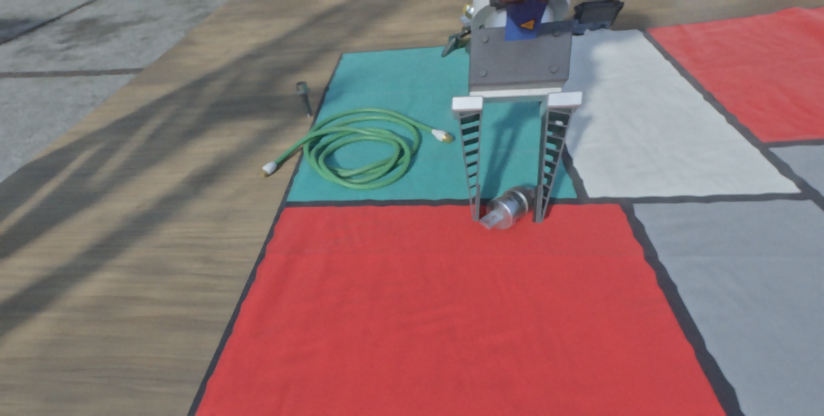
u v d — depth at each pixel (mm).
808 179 357
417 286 319
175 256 373
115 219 423
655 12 666
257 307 320
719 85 483
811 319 267
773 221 328
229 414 260
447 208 380
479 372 263
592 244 330
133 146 532
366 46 704
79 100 2011
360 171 421
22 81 2256
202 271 356
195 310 325
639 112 463
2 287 367
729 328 267
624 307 286
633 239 330
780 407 232
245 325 309
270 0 987
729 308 278
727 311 276
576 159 413
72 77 2245
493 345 276
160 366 292
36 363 305
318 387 267
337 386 266
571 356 264
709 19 619
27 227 427
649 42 589
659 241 325
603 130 445
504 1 233
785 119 421
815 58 498
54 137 1747
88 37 2757
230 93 621
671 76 512
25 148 1697
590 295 296
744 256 307
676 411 235
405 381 264
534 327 282
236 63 710
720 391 240
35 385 292
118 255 382
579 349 267
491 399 250
